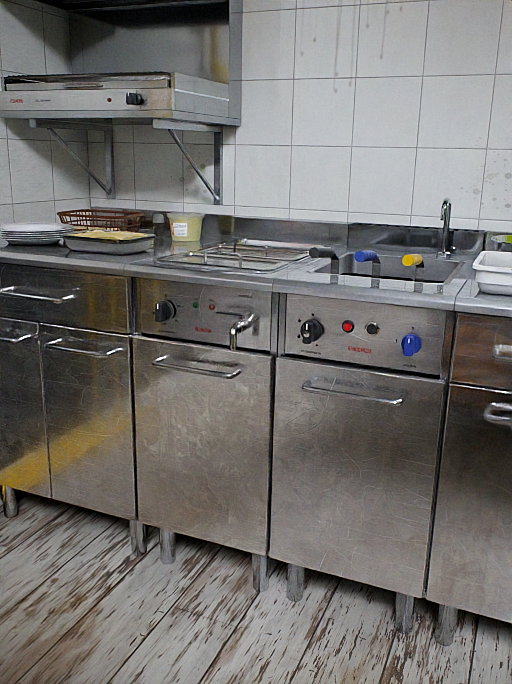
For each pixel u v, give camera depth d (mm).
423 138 1935
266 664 1554
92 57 2186
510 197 1882
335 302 1474
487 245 1907
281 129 2097
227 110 2036
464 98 1866
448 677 1528
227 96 2024
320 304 1489
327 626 1684
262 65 2070
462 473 1431
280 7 2004
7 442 1966
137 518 1853
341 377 1487
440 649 1614
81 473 1878
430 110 1909
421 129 1931
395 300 1373
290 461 1595
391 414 1462
